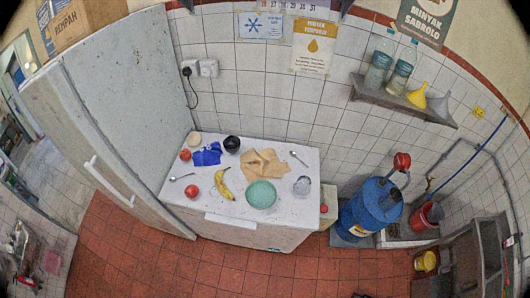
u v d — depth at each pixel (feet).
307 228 2.531
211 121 3.880
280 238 3.265
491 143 2.357
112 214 4.978
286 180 2.969
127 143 1.964
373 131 3.326
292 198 2.780
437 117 2.002
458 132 2.631
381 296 3.762
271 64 2.659
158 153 2.719
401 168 3.124
